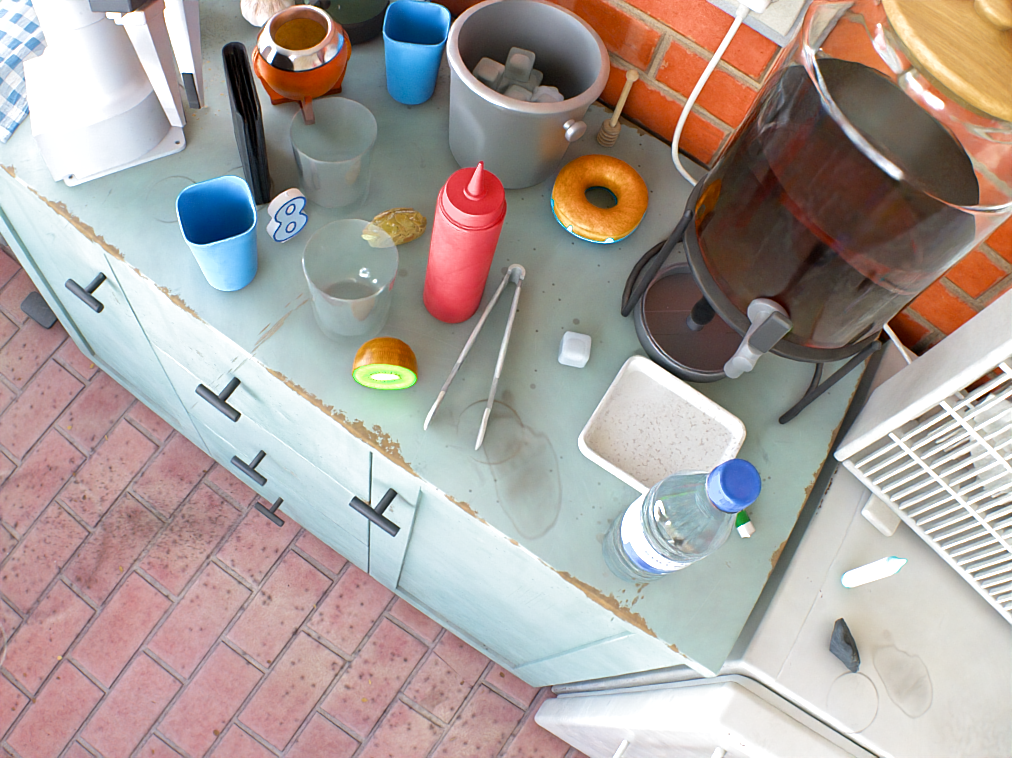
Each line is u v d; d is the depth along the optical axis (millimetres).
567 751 1417
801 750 668
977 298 777
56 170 730
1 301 1570
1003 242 702
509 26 763
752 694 685
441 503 760
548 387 740
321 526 1297
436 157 818
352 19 825
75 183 742
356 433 697
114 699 1322
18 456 1457
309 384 706
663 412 743
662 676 884
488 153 763
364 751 1364
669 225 830
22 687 1298
